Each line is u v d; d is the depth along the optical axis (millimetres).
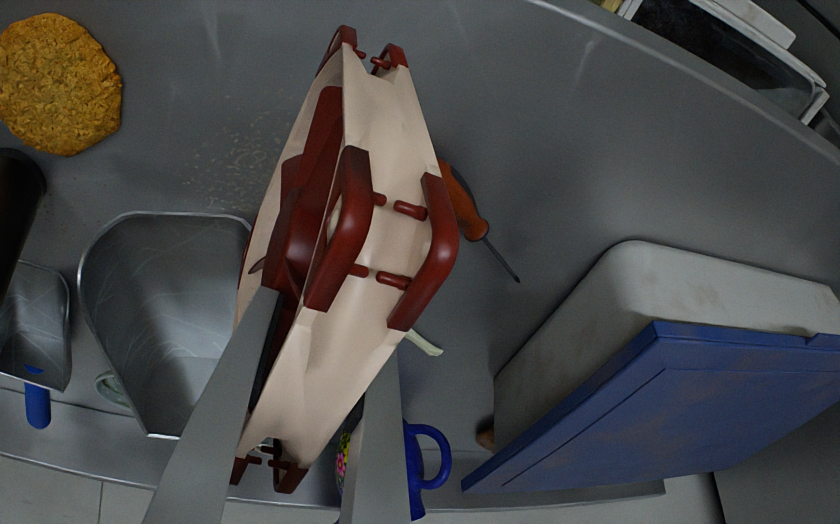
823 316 442
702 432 463
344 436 583
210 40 246
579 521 763
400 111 143
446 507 687
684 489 869
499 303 458
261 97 279
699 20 719
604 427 401
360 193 103
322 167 147
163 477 102
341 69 150
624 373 327
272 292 149
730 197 376
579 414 374
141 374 436
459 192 322
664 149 334
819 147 340
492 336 500
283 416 137
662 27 728
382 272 115
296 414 137
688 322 350
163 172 311
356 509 116
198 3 228
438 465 723
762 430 510
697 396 379
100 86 244
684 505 846
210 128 290
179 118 281
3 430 501
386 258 124
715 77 301
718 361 335
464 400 609
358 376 129
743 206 385
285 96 281
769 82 664
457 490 708
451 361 531
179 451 107
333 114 173
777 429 524
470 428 683
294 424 140
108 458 552
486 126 311
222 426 116
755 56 689
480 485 501
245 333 136
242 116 287
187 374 474
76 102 245
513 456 439
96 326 332
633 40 270
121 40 235
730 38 739
